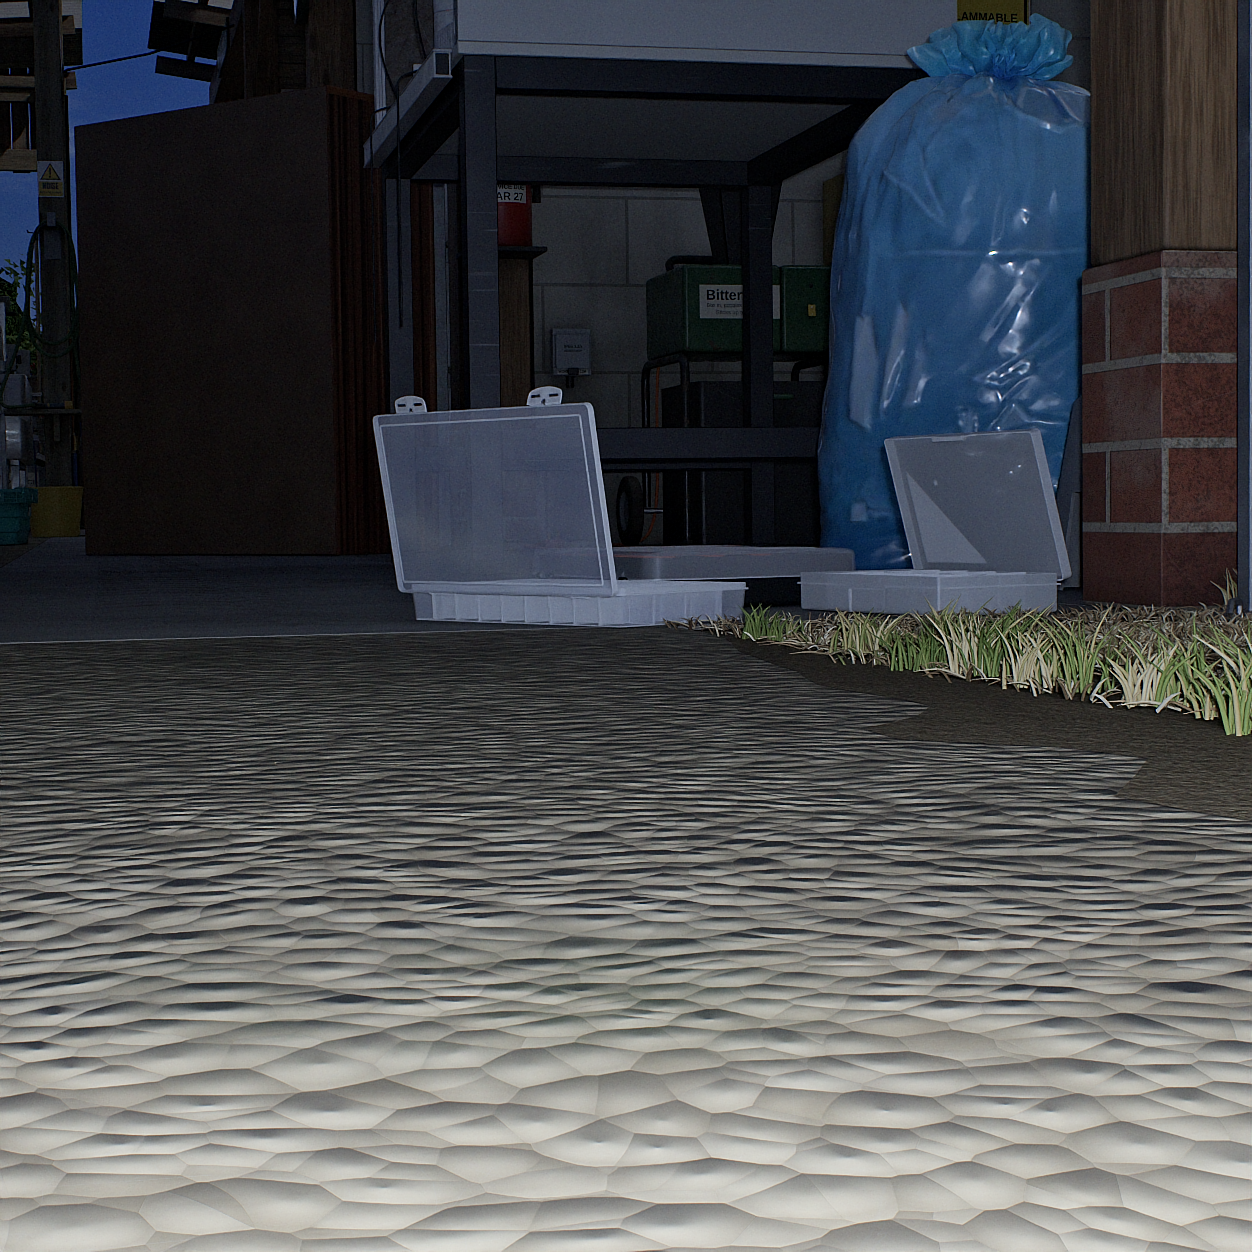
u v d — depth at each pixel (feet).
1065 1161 1.136
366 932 1.781
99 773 2.902
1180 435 6.593
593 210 19.192
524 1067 1.343
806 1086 1.290
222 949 1.720
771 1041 1.399
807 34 11.806
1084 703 3.680
